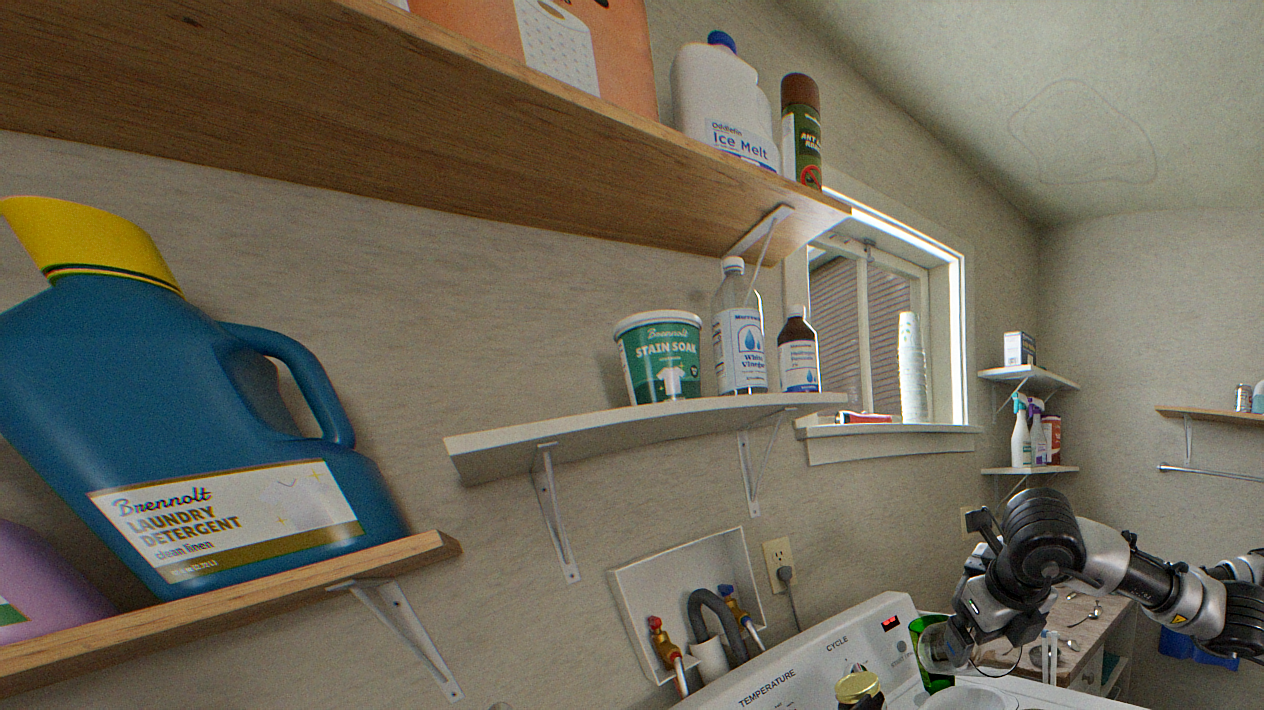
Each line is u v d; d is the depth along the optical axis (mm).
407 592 187
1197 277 995
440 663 234
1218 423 1280
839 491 842
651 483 462
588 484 368
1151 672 1963
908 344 846
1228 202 767
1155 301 1107
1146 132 527
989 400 1228
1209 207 816
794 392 511
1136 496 1571
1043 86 404
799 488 743
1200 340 1132
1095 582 369
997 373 1102
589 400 320
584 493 368
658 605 539
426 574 202
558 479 325
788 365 483
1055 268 1150
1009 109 470
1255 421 1099
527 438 197
